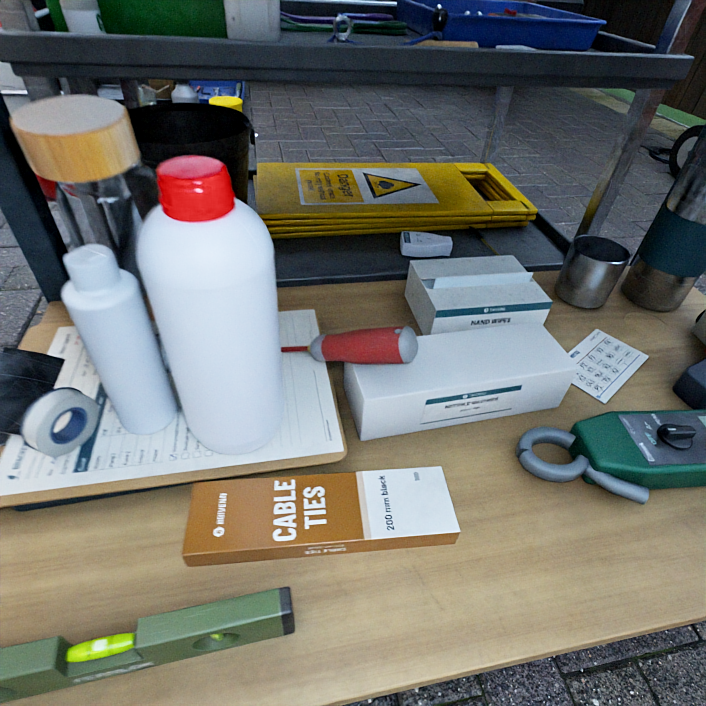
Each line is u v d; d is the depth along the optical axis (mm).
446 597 334
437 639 313
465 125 2191
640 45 725
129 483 365
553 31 750
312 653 303
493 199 1109
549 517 386
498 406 450
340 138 1937
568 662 545
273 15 552
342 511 356
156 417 388
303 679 292
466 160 1824
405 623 319
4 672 252
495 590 339
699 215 535
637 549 370
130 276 326
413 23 837
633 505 399
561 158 1913
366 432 425
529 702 513
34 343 479
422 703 508
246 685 288
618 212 1533
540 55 608
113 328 316
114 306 307
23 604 314
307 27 777
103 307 304
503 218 981
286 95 2408
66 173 296
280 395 377
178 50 529
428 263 579
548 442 430
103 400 427
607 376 519
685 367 541
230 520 345
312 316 540
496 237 982
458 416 445
